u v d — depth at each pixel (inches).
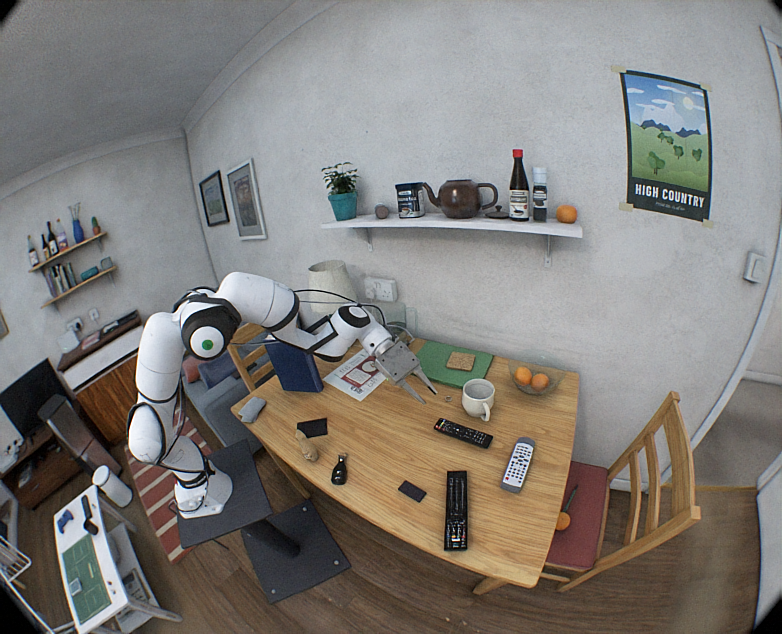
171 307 80.84
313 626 21.77
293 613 23.60
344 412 33.31
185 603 18.97
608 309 28.40
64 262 42.25
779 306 25.31
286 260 61.59
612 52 14.69
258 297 20.92
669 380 25.25
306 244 55.00
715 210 15.08
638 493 17.90
